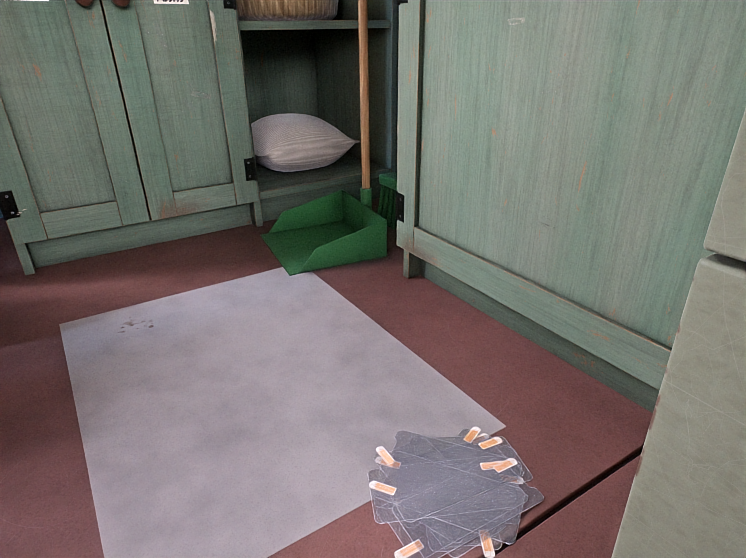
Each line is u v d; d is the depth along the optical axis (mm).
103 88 993
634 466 594
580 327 672
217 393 714
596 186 610
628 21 533
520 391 713
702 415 247
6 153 950
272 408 685
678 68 504
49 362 786
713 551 261
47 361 788
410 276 1028
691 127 507
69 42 946
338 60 1544
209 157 1156
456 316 895
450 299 950
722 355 232
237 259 1120
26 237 1016
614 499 553
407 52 825
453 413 673
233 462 602
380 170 1440
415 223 931
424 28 789
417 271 1034
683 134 515
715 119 489
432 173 861
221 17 1058
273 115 1495
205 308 927
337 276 1041
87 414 680
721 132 487
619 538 310
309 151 1399
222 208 1259
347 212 1285
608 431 643
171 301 952
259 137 1390
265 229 1282
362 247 1091
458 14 724
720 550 257
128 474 589
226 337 841
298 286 1001
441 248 879
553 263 693
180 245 1193
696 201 521
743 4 450
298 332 852
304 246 1176
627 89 551
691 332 241
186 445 627
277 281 1022
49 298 968
